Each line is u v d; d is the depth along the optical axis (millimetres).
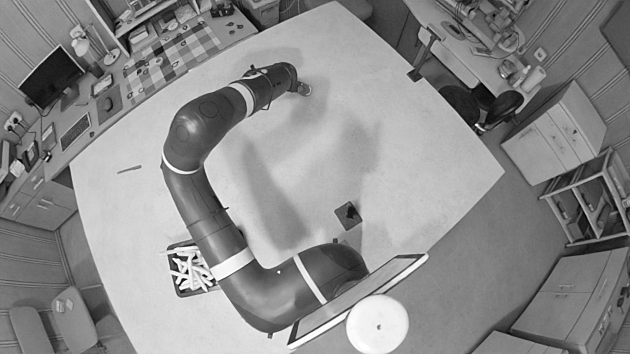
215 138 482
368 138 1054
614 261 916
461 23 1520
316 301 515
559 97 1282
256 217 949
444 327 1520
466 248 1700
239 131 1063
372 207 963
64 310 1079
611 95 1013
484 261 1664
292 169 1010
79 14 999
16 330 660
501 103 1248
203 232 524
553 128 1339
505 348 1154
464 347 1458
